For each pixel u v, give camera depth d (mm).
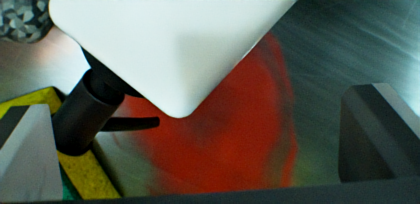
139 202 61
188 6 162
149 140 312
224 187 314
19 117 117
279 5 156
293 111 282
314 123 282
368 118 110
